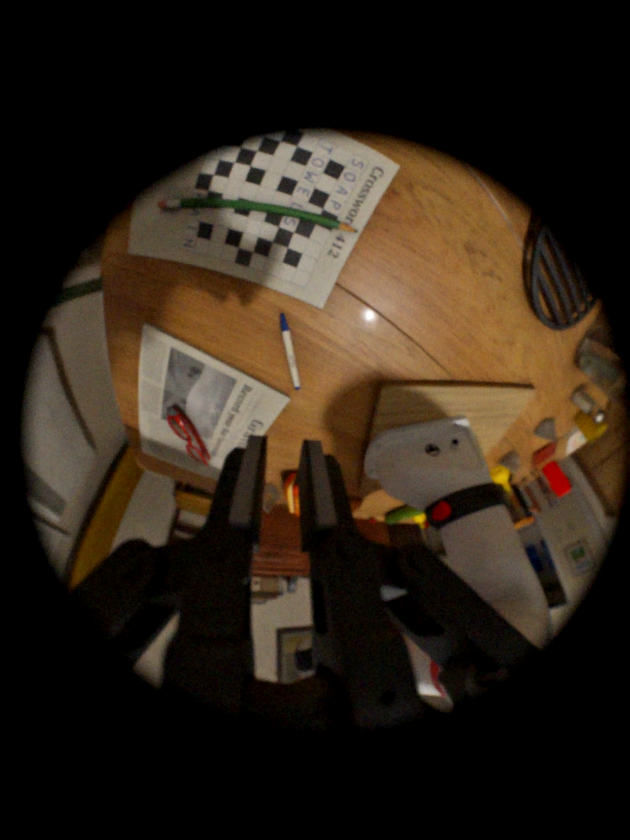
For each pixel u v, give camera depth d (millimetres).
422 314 178
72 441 547
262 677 899
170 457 330
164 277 128
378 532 1889
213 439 298
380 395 243
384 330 192
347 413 281
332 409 274
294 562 1297
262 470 59
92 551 638
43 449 369
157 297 141
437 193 89
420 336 196
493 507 208
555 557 1499
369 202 100
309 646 259
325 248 130
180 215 90
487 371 229
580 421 291
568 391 250
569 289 113
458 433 283
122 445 1166
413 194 93
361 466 390
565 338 173
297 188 91
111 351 169
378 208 106
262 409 258
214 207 91
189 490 1586
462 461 251
